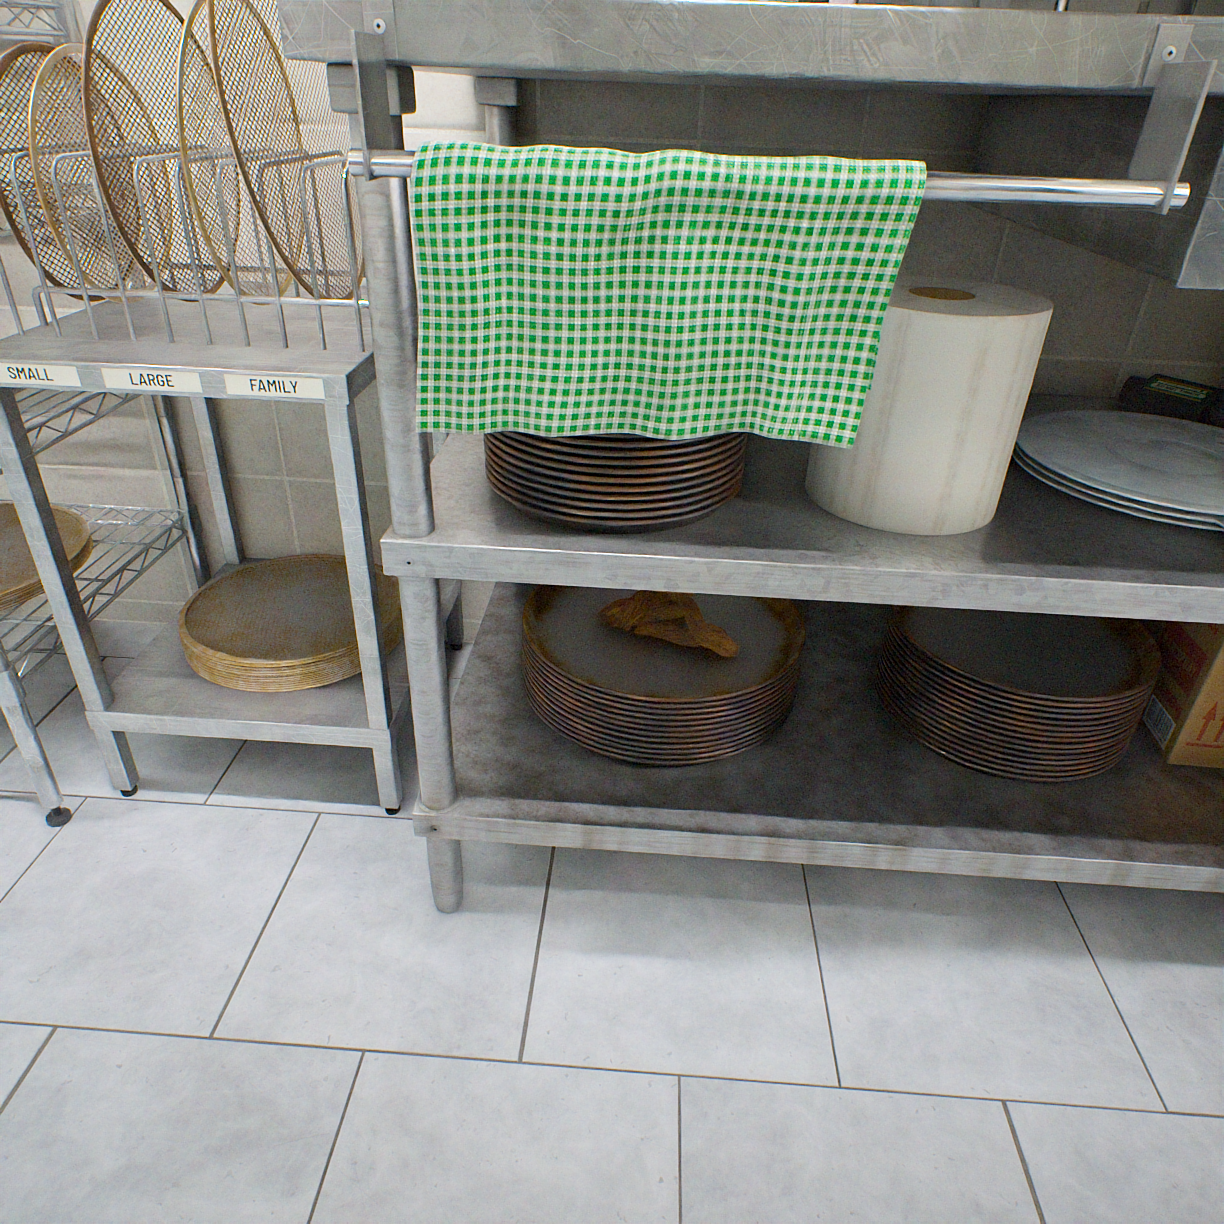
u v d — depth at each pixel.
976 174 0.536
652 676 1.026
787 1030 0.927
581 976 0.975
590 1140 0.823
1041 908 1.079
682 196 0.542
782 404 0.600
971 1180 0.803
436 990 0.954
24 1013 0.916
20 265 1.260
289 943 1.000
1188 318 1.199
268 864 1.100
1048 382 1.255
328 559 1.388
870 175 0.530
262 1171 0.791
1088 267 1.174
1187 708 1.025
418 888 1.075
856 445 0.809
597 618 1.135
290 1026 0.913
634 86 1.099
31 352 0.896
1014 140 0.937
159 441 1.389
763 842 0.937
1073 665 1.030
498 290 0.580
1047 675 1.010
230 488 1.413
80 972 0.960
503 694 1.138
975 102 1.085
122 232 0.882
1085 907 1.082
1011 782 1.022
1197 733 1.031
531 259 0.567
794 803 0.980
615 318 0.583
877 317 0.570
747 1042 0.913
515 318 0.589
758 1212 0.775
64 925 1.012
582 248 0.558
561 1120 0.838
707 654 1.070
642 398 0.608
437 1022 0.922
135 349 0.919
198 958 0.979
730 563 0.766
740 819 0.955
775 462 0.973
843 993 0.967
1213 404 1.093
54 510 1.357
